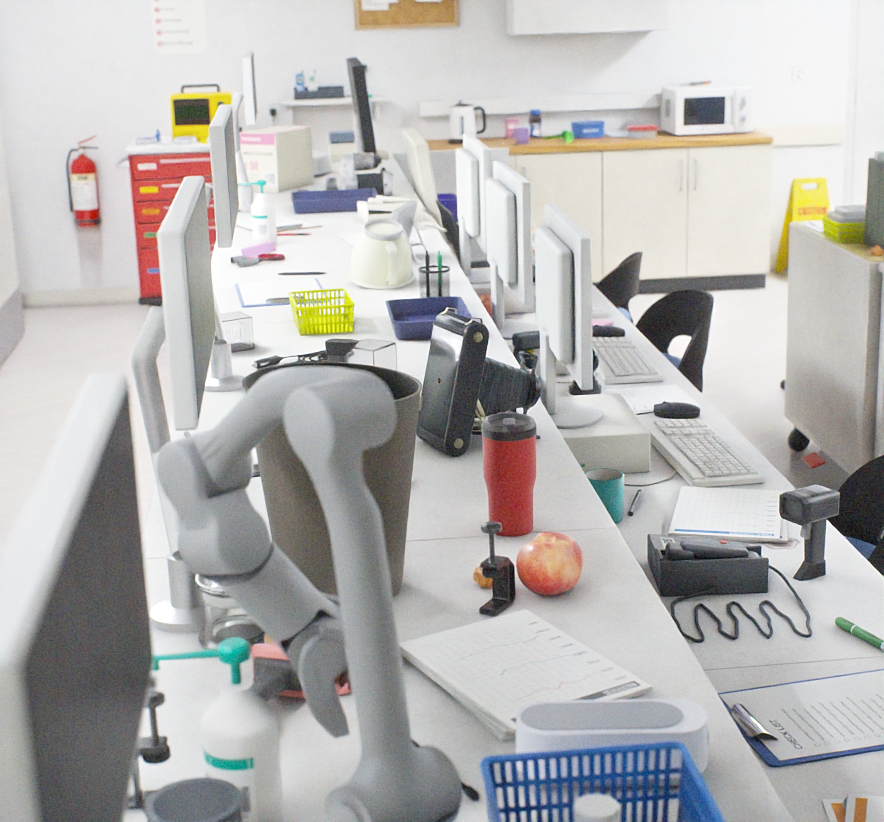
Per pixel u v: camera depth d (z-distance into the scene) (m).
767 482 3.284
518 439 2.267
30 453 6.335
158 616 2.031
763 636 2.538
